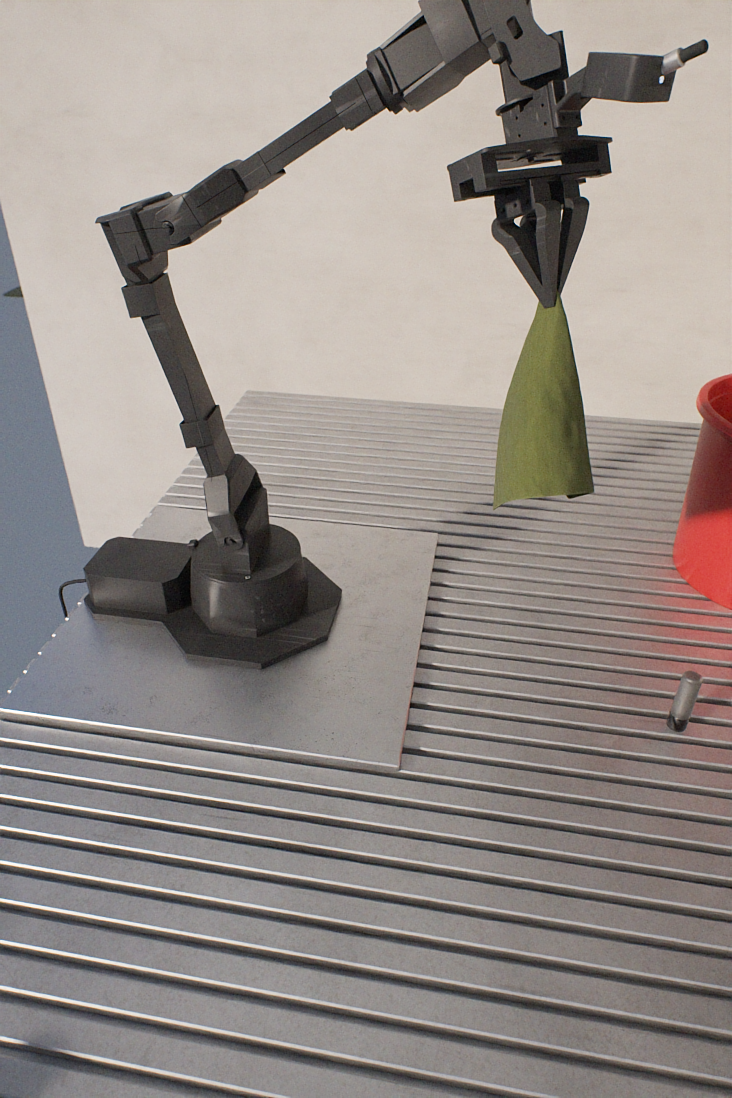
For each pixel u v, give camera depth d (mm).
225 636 833
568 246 576
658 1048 509
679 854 631
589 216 1679
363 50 1580
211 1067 498
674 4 1449
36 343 2101
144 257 628
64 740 731
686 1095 486
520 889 605
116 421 2197
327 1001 533
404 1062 501
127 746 725
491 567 978
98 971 561
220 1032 517
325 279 1860
